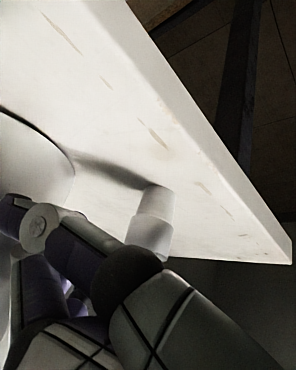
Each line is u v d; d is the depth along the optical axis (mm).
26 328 65
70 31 90
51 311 71
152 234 150
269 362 50
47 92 120
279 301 1379
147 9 587
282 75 848
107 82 104
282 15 706
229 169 154
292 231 1526
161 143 129
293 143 1094
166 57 902
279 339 1295
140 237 149
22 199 94
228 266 1662
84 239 73
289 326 1296
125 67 97
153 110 112
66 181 165
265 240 203
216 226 205
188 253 294
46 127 146
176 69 933
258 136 1112
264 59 818
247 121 290
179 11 620
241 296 1515
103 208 239
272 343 1304
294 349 1244
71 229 76
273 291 1422
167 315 53
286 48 773
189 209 191
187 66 911
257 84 901
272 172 1299
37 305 71
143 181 171
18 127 137
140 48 101
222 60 858
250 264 1580
